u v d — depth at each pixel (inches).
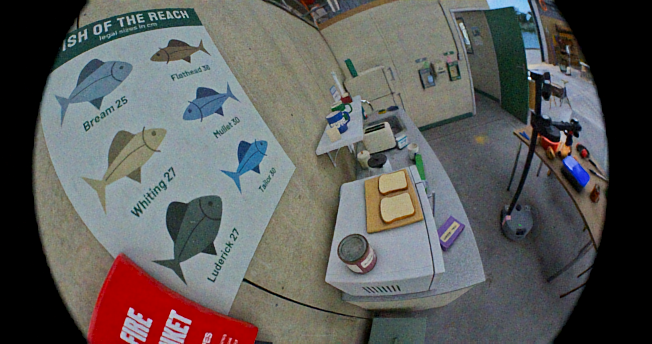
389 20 65.26
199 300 6.81
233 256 10.79
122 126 4.85
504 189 40.93
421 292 17.07
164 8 5.48
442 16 50.83
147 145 6.69
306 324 14.26
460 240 19.19
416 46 71.24
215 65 12.86
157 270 5.29
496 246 30.74
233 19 15.80
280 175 18.98
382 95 74.87
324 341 15.24
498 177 46.41
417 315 32.41
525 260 18.02
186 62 9.61
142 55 5.33
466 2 34.83
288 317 12.74
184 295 6.08
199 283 7.46
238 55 16.37
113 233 3.43
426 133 101.73
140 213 5.54
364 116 78.40
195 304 5.88
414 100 94.59
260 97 19.06
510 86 48.96
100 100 2.83
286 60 28.40
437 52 68.66
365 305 25.50
